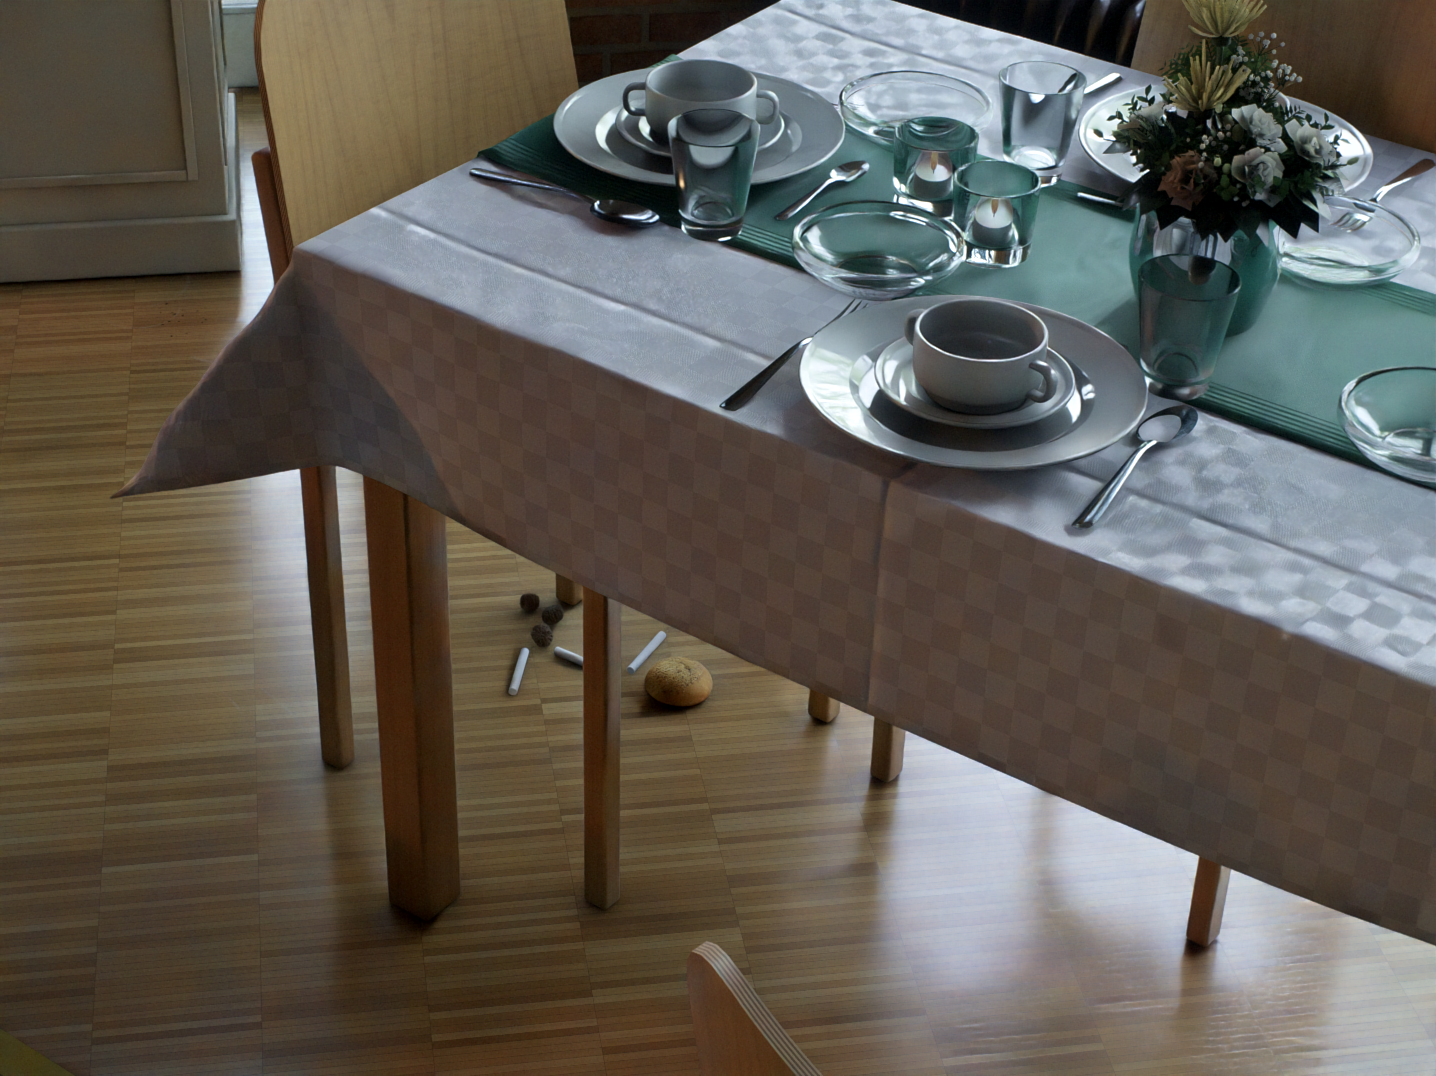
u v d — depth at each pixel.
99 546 3.119
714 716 2.865
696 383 2.000
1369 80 2.522
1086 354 2.022
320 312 2.180
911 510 1.875
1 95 3.533
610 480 2.049
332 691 2.702
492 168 2.322
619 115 2.361
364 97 2.493
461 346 2.090
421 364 2.132
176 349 3.536
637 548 2.065
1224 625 1.753
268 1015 2.448
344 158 2.481
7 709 2.840
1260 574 1.793
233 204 3.719
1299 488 1.895
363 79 2.488
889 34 2.613
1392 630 1.738
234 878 2.613
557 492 2.094
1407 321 2.115
